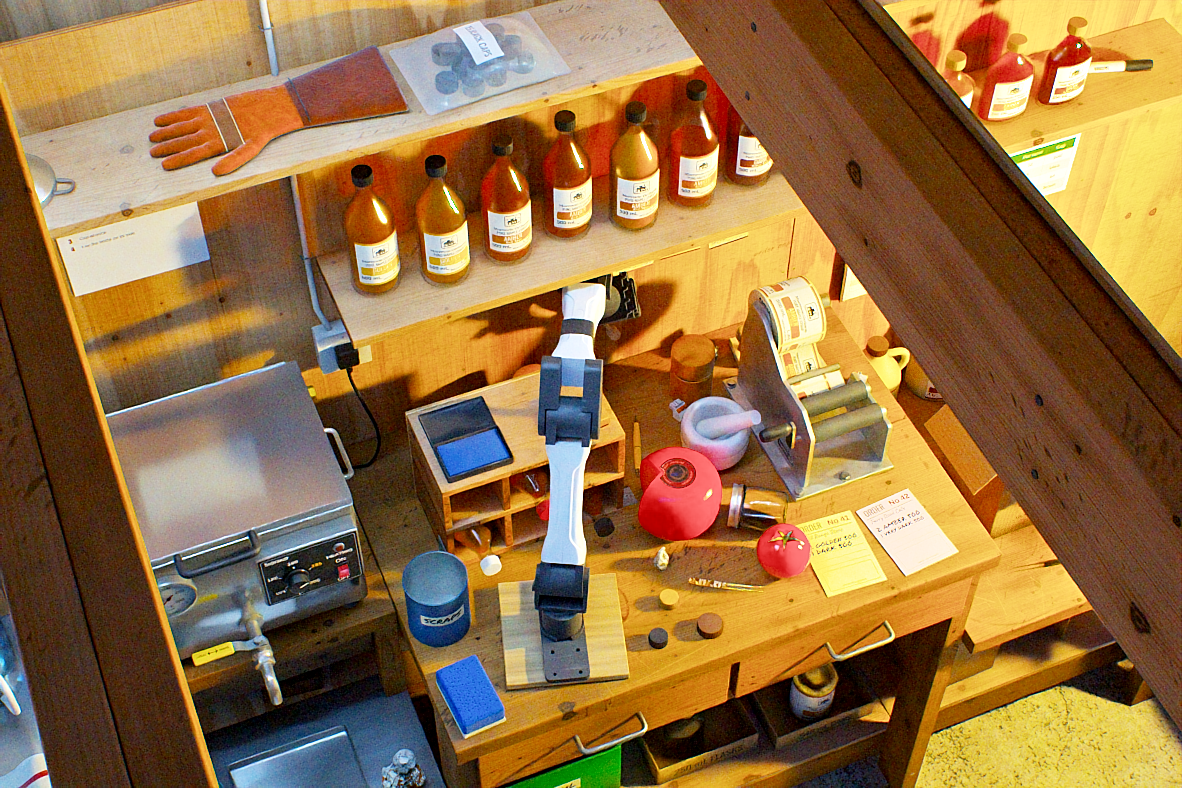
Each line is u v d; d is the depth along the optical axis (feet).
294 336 8.983
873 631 9.474
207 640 8.707
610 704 8.798
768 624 9.025
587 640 8.900
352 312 8.380
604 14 7.980
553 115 8.569
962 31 9.309
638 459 9.673
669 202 8.885
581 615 8.830
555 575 8.604
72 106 7.417
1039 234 3.698
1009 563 10.395
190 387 8.954
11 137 3.884
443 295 8.456
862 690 11.482
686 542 9.359
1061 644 11.835
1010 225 3.718
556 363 8.237
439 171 7.977
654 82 8.678
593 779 10.863
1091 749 11.871
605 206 8.864
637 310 9.327
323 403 9.454
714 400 9.642
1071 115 9.335
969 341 3.775
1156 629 3.402
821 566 9.254
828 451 9.732
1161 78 9.538
